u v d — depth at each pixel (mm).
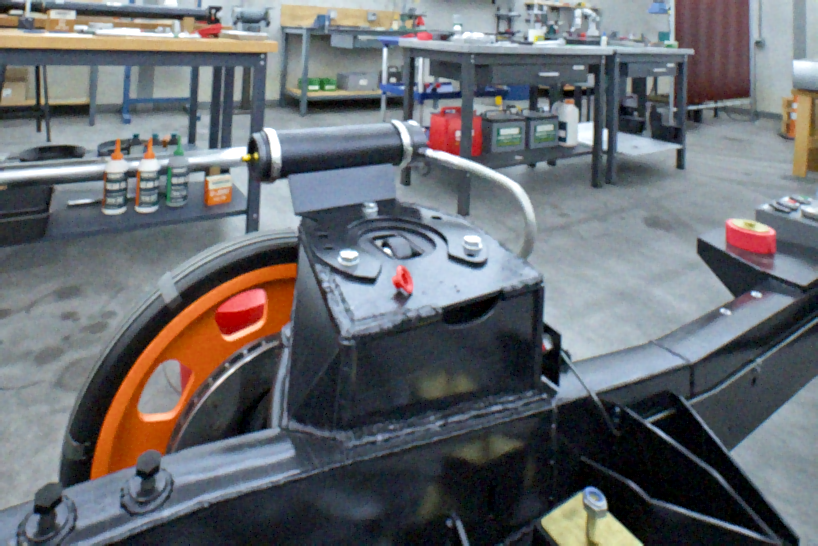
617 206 2561
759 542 432
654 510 464
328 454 399
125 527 317
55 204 1816
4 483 888
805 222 1034
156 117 4387
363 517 398
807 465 993
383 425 438
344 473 390
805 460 1005
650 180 3053
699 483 486
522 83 2605
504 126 2795
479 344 497
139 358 649
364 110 5296
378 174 777
